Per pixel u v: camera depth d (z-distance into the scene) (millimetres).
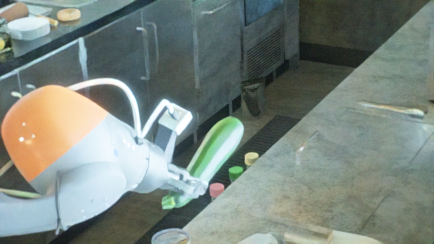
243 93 4290
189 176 1252
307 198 1807
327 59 5038
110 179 1016
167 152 1218
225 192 1879
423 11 2993
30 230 1024
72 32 3014
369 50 4869
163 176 1190
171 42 3649
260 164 1992
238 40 4236
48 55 2954
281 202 1798
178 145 4019
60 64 3018
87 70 3163
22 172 1037
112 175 1017
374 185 1842
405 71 2480
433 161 1941
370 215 1729
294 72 4951
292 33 4812
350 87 2392
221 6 3929
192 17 3833
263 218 1768
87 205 1018
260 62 4554
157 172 1177
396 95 2322
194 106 3926
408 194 1810
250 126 4299
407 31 2806
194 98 3913
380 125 2120
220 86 4202
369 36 4834
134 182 1128
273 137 4154
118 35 3297
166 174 1195
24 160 1020
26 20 3009
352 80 2439
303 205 1781
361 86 2395
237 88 4370
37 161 1011
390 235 1668
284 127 4253
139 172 1124
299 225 1725
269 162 1999
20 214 999
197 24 3852
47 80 2971
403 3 4647
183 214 3526
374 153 1981
